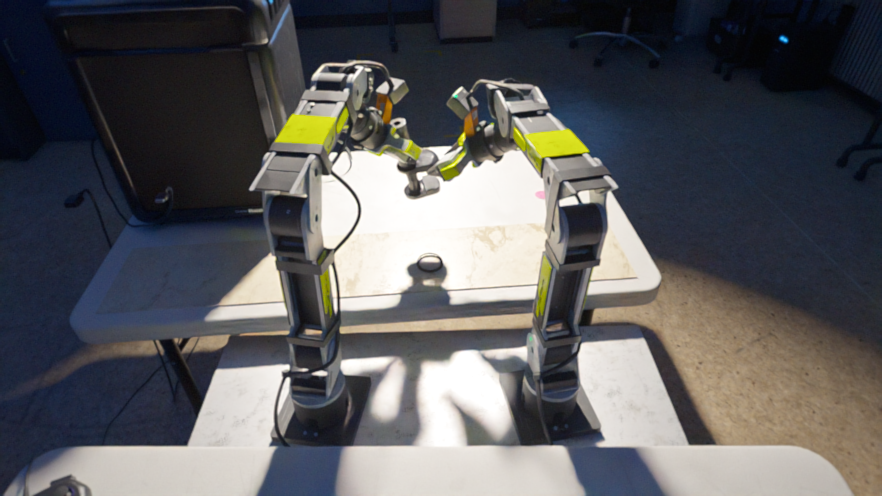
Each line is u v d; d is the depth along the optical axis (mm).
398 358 1047
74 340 1819
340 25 4453
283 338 1092
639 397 968
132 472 798
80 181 2620
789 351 1731
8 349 1793
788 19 3638
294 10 4350
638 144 2815
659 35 3822
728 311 1872
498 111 898
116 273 1149
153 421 1569
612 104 3201
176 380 1682
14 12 2528
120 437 1530
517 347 1064
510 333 1092
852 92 3134
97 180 2625
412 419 941
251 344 1081
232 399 980
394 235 1230
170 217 1229
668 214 2325
